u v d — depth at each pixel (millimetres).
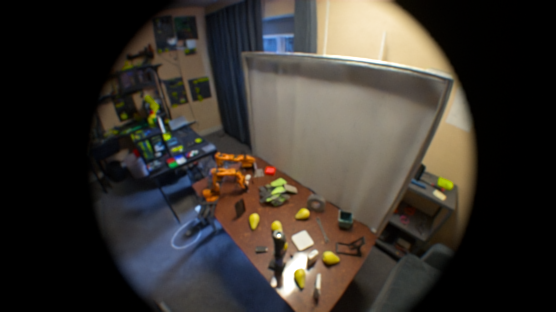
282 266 902
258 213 1244
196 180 2210
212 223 1803
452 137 1135
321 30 1538
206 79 3360
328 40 1537
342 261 957
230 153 3220
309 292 827
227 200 1345
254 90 1434
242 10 1932
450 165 1216
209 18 2526
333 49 1545
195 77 3205
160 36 2452
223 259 1633
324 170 1230
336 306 1295
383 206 999
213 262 1603
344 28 1384
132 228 1851
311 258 895
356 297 1342
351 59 756
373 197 1020
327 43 1558
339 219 1095
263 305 1313
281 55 1044
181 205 2185
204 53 3116
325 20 1464
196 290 1381
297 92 1113
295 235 1081
